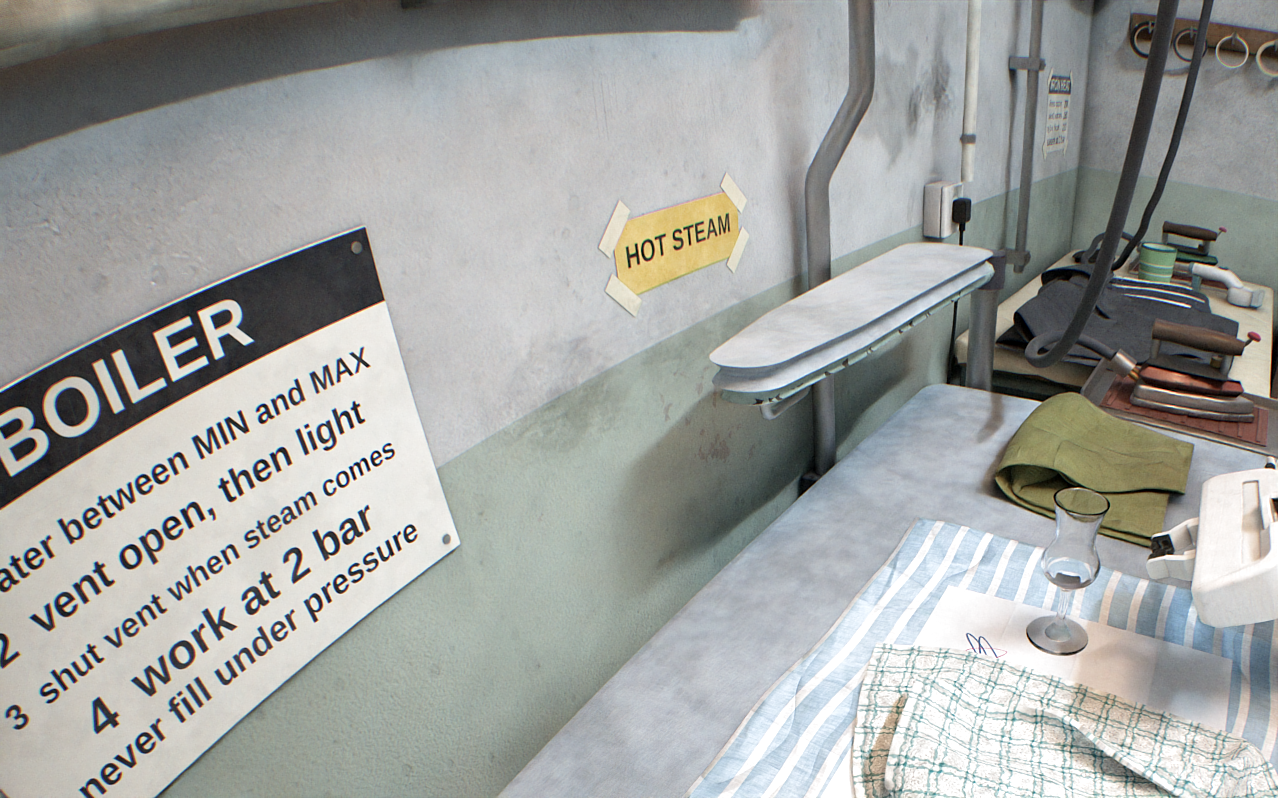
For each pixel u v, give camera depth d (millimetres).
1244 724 680
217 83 280
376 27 343
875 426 1259
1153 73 630
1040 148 1592
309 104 333
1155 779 599
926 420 1132
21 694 298
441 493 543
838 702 700
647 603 848
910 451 1056
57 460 285
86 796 345
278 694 465
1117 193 748
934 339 1374
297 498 433
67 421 283
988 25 1120
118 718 357
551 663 731
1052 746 650
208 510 378
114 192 260
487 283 513
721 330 801
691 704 701
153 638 367
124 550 336
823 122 818
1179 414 1171
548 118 493
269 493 413
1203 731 668
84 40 195
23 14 164
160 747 387
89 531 313
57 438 281
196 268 320
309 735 498
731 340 676
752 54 660
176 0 216
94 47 216
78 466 297
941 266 885
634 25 519
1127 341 1422
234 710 432
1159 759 612
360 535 488
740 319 825
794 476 1064
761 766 647
